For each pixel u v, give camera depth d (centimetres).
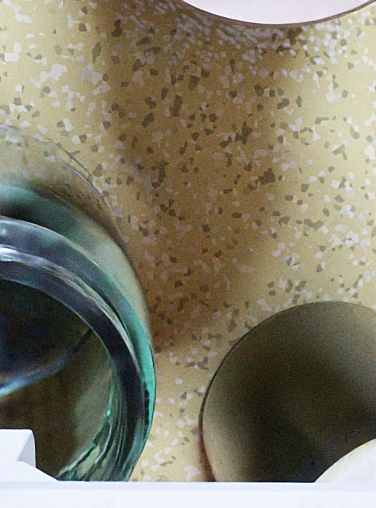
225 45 35.7
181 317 37.7
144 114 35.9
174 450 38.9
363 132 37.1
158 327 37.7
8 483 11.5
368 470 28.5
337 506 10.8
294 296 38.2
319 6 26.2
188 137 36.3
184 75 35.7
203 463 39.2
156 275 37.2
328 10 26.2
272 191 37.1
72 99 35.4
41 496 11.0
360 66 36.6
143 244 36.9
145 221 36.7
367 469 28.5
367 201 37.7
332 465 28.2
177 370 38.2
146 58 35.4
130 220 36.6
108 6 34.8
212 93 36.0
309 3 26.1
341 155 37.2
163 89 35.7
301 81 36.4
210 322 37.9
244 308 38.0
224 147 36.5
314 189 37.3
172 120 36.0
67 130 35.6
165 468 39.0
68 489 11.2
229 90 36.1
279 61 36.1
